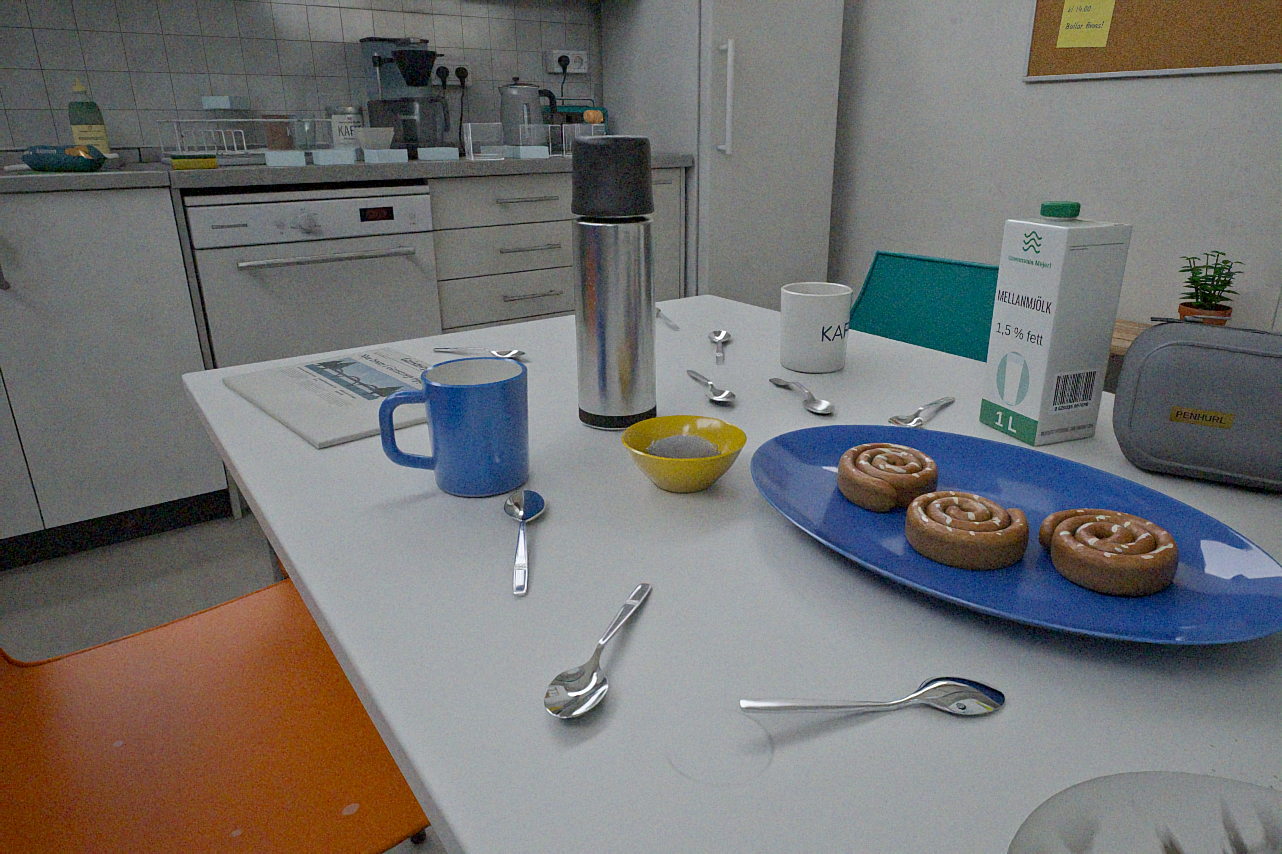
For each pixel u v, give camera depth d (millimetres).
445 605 500
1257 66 2056
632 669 440
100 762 761
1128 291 2432
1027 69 2528
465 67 2778
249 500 675
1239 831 325
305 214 2085
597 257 727
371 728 803
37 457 1920
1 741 726
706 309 1292
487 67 2878
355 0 2583
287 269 2119
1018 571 521
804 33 2792
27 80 2183
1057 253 685
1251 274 2171
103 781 740
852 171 3175
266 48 2479
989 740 388
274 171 2031
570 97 2966
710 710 409
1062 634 467
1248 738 388
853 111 3115
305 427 777
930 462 621
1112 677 431
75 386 1925
